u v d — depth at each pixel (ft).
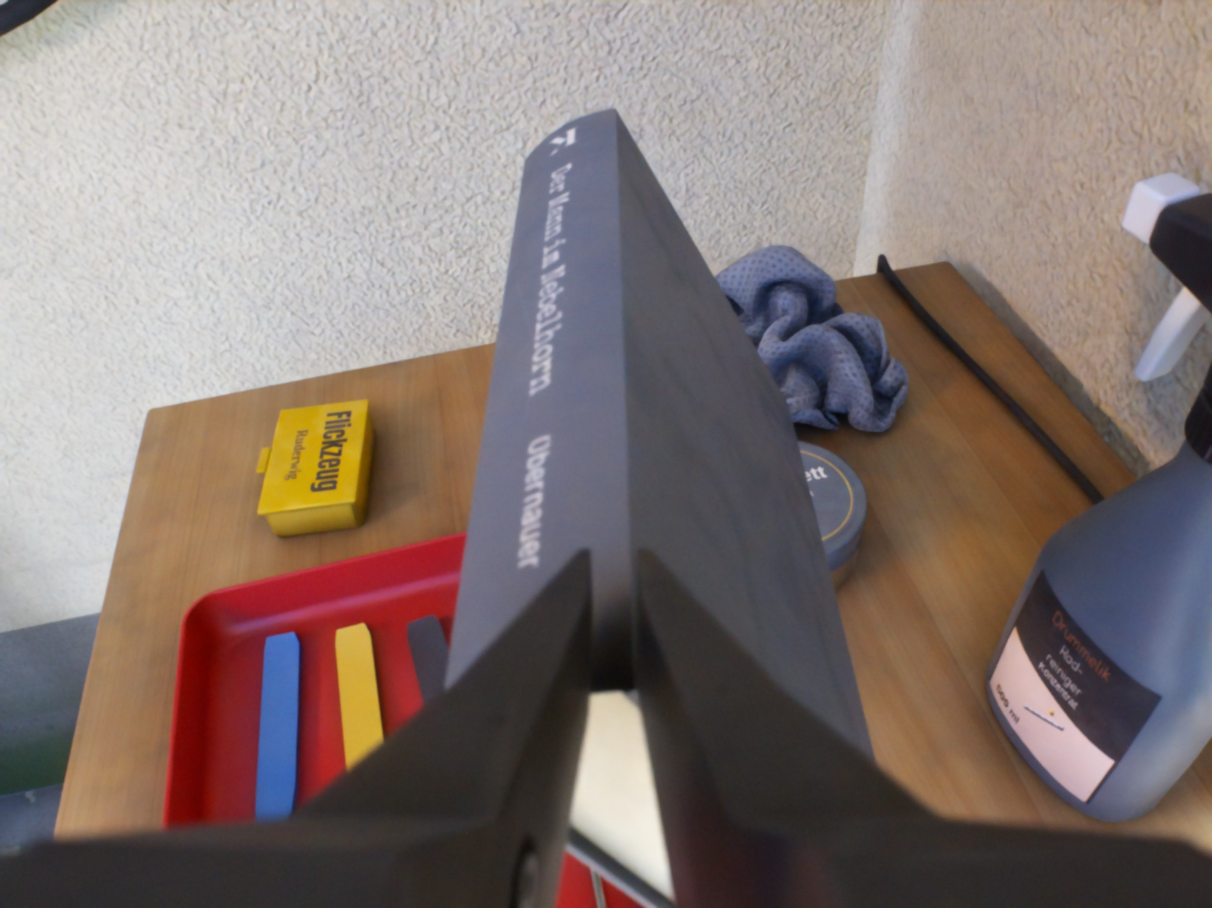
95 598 3.325
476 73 2.327
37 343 2.566
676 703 0.298
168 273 2.515
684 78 2.458
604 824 0.492
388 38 2.218
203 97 2.213
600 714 0.420
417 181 2.496
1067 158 1.835
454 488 1.782
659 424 0.585
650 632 0.342
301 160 2.382
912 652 1.457
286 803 1.305
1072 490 1.677
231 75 2.193
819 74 2.533
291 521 1.684
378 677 1.476
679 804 0.305
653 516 0.502
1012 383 1.898
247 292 2.612
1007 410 1.840
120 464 2.931
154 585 1.654
